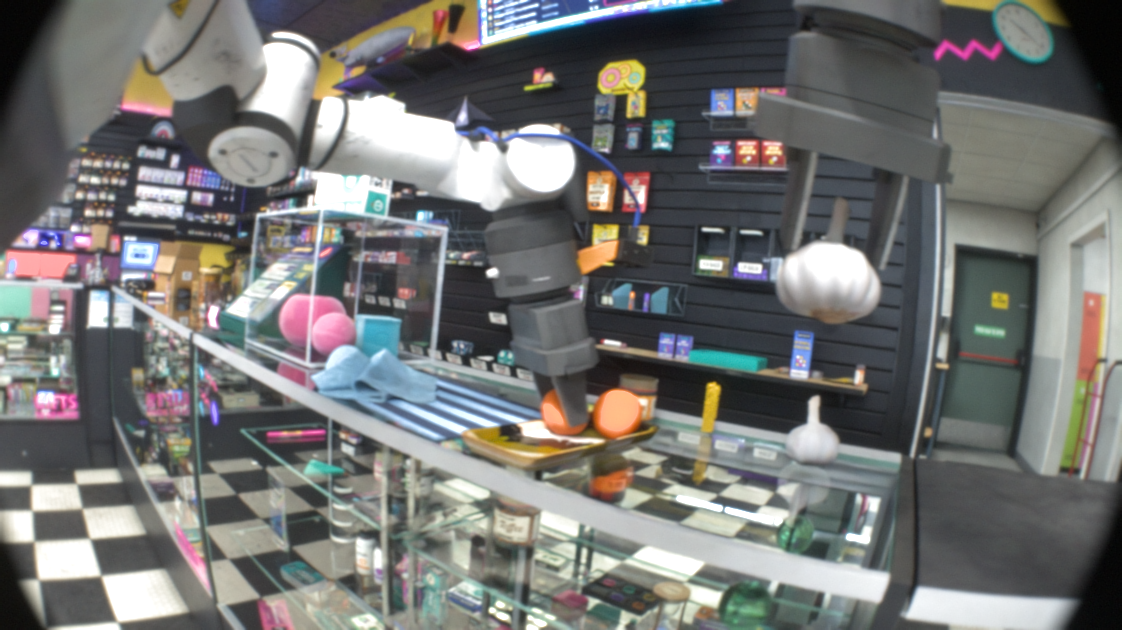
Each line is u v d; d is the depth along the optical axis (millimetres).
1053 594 186
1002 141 2679
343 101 435
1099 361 1914
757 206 2001
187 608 1250
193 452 978
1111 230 1859
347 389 668
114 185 3603
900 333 1683
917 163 232
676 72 2197
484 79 2893
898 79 217
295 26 3552
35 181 63
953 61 1477
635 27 2314
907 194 1641
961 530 325
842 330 1802
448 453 482
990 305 4373
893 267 1684
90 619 935
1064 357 2816
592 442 558
